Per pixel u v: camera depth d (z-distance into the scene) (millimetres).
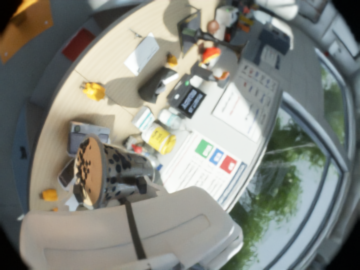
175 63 451
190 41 481
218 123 716
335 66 629
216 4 410
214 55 619
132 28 229
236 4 488
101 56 216
